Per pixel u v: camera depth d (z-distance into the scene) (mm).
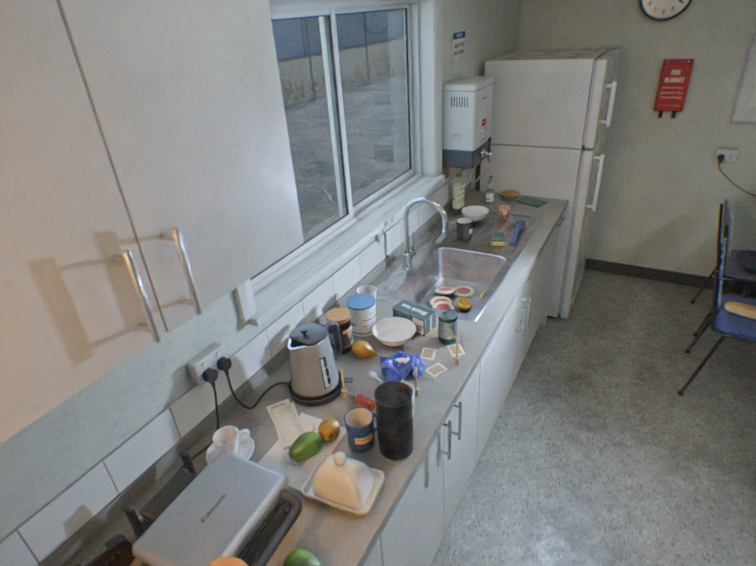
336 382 1578
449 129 2593
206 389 1447
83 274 732
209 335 1427
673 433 2509
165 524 1083
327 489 1221
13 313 658
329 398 1551
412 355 1640
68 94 667
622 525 2097
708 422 2557
